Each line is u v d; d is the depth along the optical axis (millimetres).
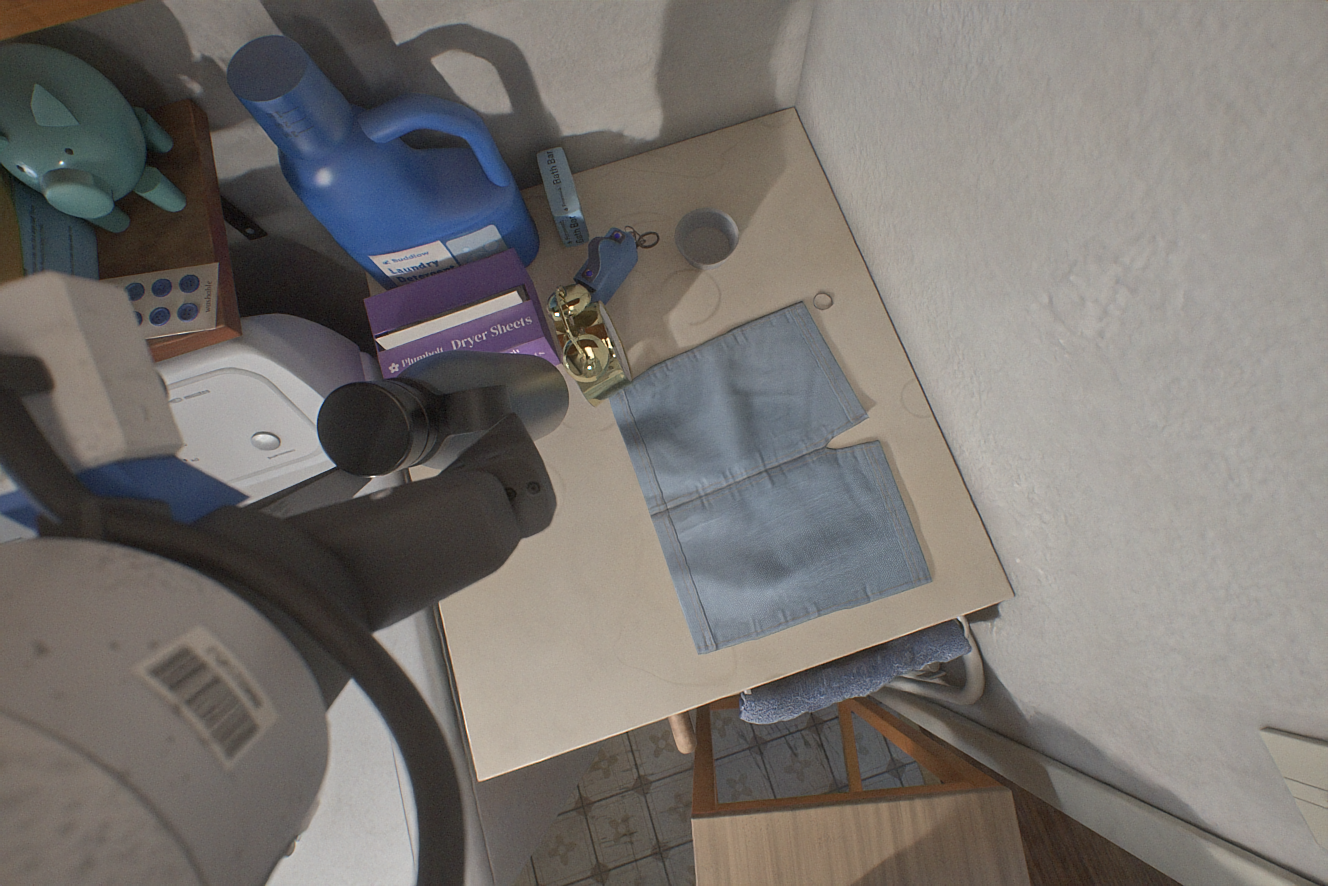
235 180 608
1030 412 495
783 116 756
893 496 636
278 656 103
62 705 73
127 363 114
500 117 638
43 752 68
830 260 706
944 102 476
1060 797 629
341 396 263
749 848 619
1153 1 297
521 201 646
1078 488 467
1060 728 611
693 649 610
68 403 106
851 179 673
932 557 622
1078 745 587
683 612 616
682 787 1411
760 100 733
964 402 591
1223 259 304
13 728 68
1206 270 314
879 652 645
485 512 157
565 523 645
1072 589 516
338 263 767
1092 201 370
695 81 675
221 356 533
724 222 702
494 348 614
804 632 610
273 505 223
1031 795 1381
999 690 722
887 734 961
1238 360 313
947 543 625
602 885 1369
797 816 625
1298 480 303
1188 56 290
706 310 697
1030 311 456
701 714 1162
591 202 737
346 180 516
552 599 626
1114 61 327
